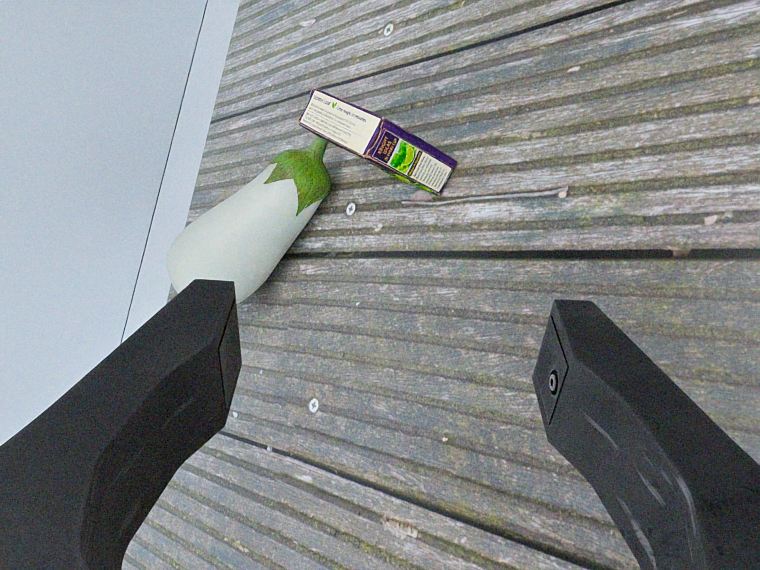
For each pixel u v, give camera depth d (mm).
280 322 510
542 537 318
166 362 118
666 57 335
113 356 119
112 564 106
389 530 385
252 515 476
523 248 368
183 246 488
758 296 278
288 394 482
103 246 692
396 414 403
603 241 335
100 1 684
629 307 316
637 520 118
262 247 486
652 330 306
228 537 489
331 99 410
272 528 457
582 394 128
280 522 453
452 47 451
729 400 276
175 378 118
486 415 358
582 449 133
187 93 748
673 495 108
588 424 129
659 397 120
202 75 732
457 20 454
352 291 460
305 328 487
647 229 320
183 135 728
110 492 106
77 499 94
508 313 364
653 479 113
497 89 412
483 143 409
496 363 362
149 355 120
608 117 351
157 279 684
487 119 411
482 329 374
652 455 112
